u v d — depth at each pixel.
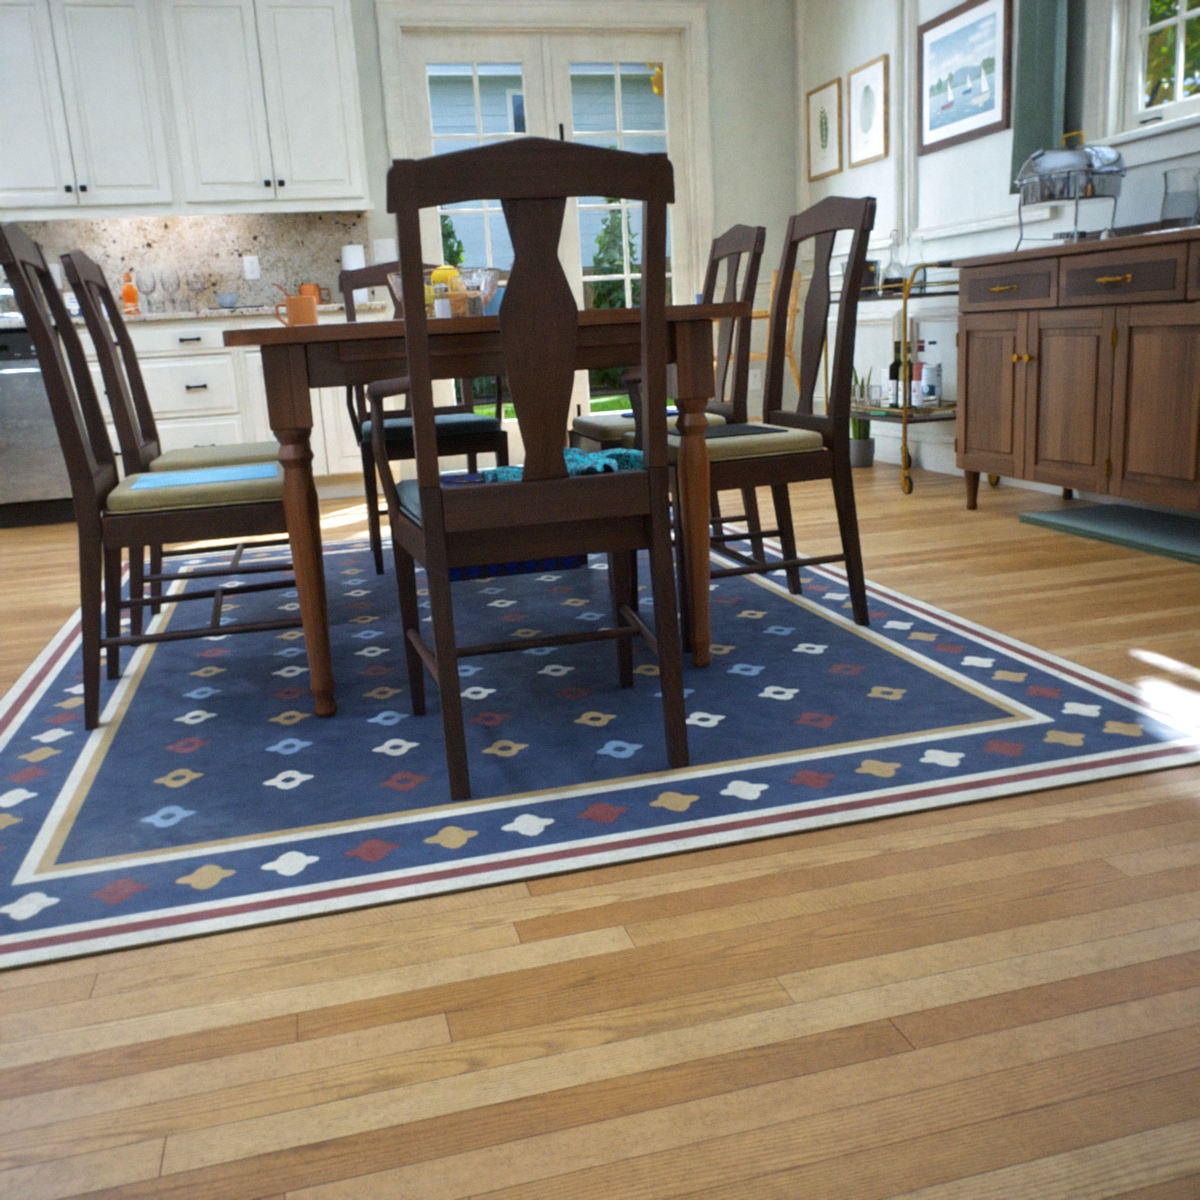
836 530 3.974
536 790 1.849
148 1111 1.127
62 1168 1.055
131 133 5.231
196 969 1.382
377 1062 1.182
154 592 3.264
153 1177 1.036
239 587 2.704
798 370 6.648
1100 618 2.675
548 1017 1.243
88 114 5.172
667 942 1.380
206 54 5.242
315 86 5.384
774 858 1.579
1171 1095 1.063
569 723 2.157
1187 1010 1.188
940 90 4.911
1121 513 3.811
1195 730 1.937
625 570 2.286
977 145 4.721
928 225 5.147
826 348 5.229
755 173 6.344
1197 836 1.569
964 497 4.508
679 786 1.831
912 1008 1.220
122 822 1.821
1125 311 3.262
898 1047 1.156
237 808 1.849
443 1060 1.179
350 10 5.372
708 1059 1.155
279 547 4.271
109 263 5.606
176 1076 1.179
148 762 2.084
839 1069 1.128
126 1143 1.083
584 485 1.822
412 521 1.941
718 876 1.537
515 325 1.719
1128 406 3.306
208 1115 1.116
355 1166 1.035
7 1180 1.043
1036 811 1.676
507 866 1.590
